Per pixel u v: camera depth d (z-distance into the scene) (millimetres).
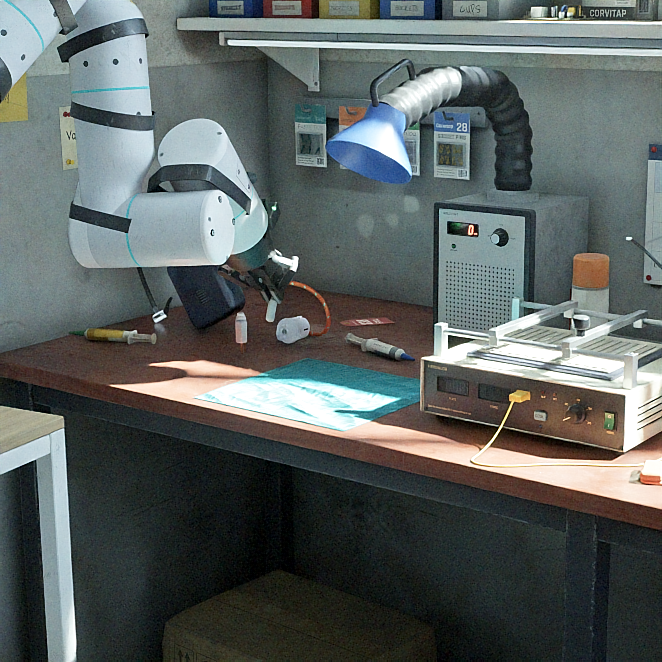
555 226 2240
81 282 2407
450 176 2460
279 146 2724
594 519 1678
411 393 2035
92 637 2541
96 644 2551
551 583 2538
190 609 2593
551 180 2388
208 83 2585
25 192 2287
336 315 2515
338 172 2651
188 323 2467
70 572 1948
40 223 2320
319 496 2829
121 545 2568
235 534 2816
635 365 1745
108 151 1928
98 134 1926
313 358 2231
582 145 2341
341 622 2534
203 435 2045
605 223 2343
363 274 2661
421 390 1908
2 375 2239
